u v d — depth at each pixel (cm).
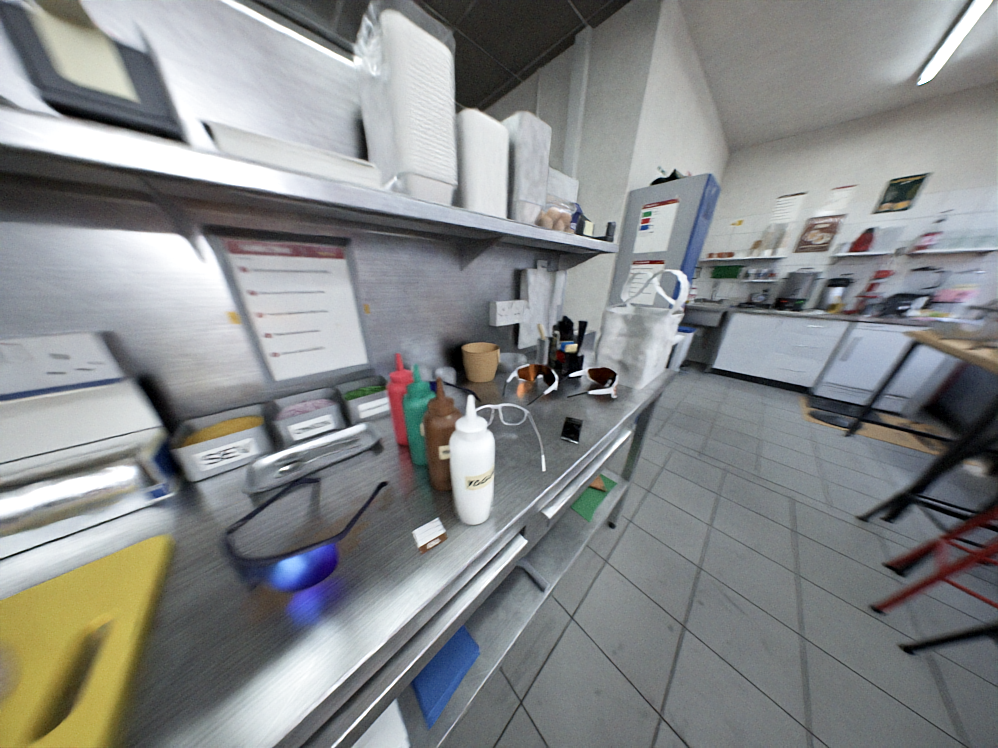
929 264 230.1
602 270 188.7
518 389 73.8
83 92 20.2
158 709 18.9
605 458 53.1
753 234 305.9
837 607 95.5
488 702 73.3
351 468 42.8
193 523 33.0
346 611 24.5
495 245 79.4
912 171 225.3
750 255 299.6
